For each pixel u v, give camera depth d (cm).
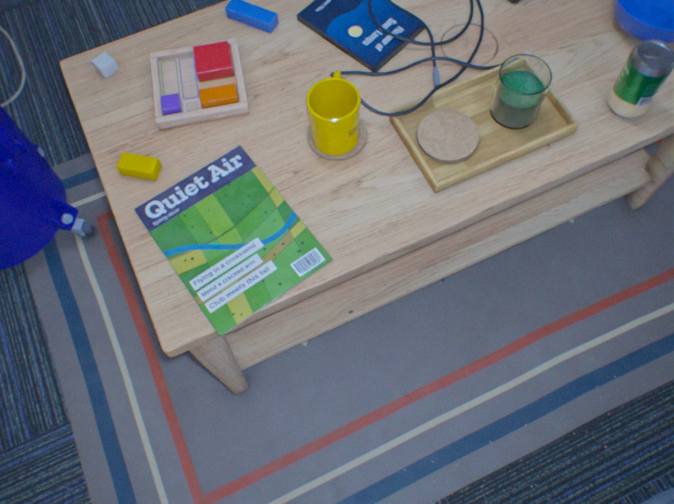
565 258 145.0
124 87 111.9
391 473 126.7
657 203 150.1
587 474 125.5
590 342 136.5
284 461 128.4
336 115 106.1
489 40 113.4
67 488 127.9
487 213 100.4
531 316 139.5
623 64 110.1
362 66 112.0
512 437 128.8
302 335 125.9
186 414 133.1
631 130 104.3
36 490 127.9
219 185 102.1
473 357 136.0
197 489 126.7
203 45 111.1
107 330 141.6
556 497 123.9
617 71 109.5
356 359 136.8
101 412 133.9
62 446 131.4
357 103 96.1
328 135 98.6
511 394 132.4
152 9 182.6
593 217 149.2
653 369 133.6
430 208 99.5
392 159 103.6
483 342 137.4
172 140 106.7
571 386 132.7
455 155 101.6
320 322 126.9
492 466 126.7
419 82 110.0
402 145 104.6
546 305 140.4
